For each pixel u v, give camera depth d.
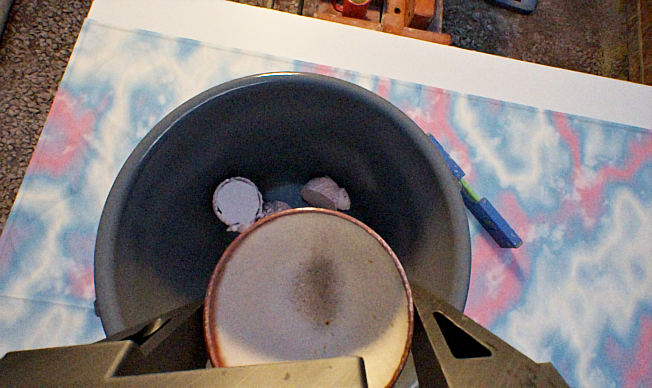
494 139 0.562
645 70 1.432
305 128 0.368
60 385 0.062
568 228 0.540
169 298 0.306
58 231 0.475
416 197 0.330
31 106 1.252
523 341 0.498
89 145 0.503
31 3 1.338
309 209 0.114
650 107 0.601
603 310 0.517
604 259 0.534
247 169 0.431
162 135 0.271
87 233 0.478
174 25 0.557
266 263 0.141
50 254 0.468
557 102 0.588
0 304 0.450
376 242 0.112
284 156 0.440
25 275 0.460
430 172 0.292
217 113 0.297
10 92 1.253
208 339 0.104
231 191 0.378
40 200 0.482
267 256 0.139
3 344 0.441
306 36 0.573
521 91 0.586
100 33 0.542
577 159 0.567
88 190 0.490
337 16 0.877
